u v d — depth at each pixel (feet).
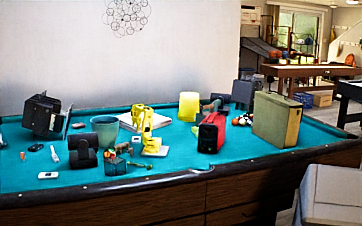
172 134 7.096
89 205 4.425
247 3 28.006
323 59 33.375
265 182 5.579
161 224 4.932
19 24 10.063
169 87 12.833
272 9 28.647
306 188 4.756
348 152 6.323
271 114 6.489
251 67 30.076
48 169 5.236
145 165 5.546
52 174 4.986
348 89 13.419
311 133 7.283
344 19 30.653
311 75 17.946
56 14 10.450
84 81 11.505
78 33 10.931
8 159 5.520
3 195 4.079
